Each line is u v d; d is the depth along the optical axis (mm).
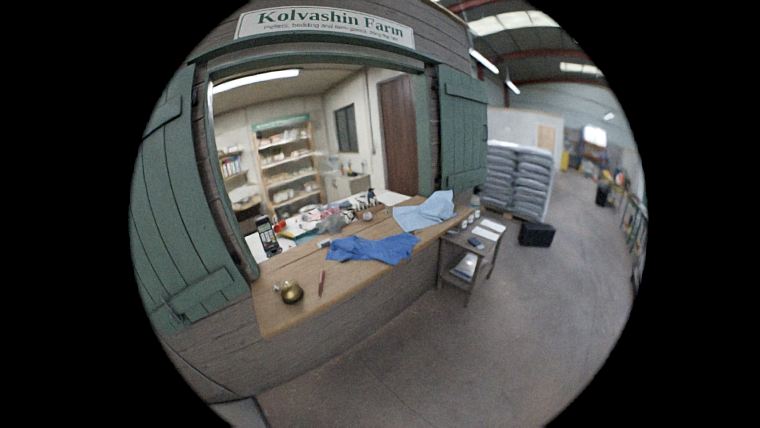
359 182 2583
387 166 2391
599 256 1455
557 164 5437
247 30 243
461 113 1025
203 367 401
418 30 688
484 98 1071
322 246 798
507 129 6702
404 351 1160
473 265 1536
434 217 955
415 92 955
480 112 1122
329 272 652
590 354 520
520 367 817
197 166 337
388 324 1395
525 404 520
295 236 944
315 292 563
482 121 1166
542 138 5568
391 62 693
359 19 479
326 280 614
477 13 2629
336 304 959
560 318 1033
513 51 4676
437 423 614
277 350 762
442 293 1638
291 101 2602
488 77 7314
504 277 1677
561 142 4912
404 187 2291
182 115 224
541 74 6291
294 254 762
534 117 5442
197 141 335
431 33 746
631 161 2440
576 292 1186
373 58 631
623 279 864
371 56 621
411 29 648
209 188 418
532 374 718
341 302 980
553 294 1296
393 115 1956
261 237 769
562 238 2045
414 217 986
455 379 895
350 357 1129
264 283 594
